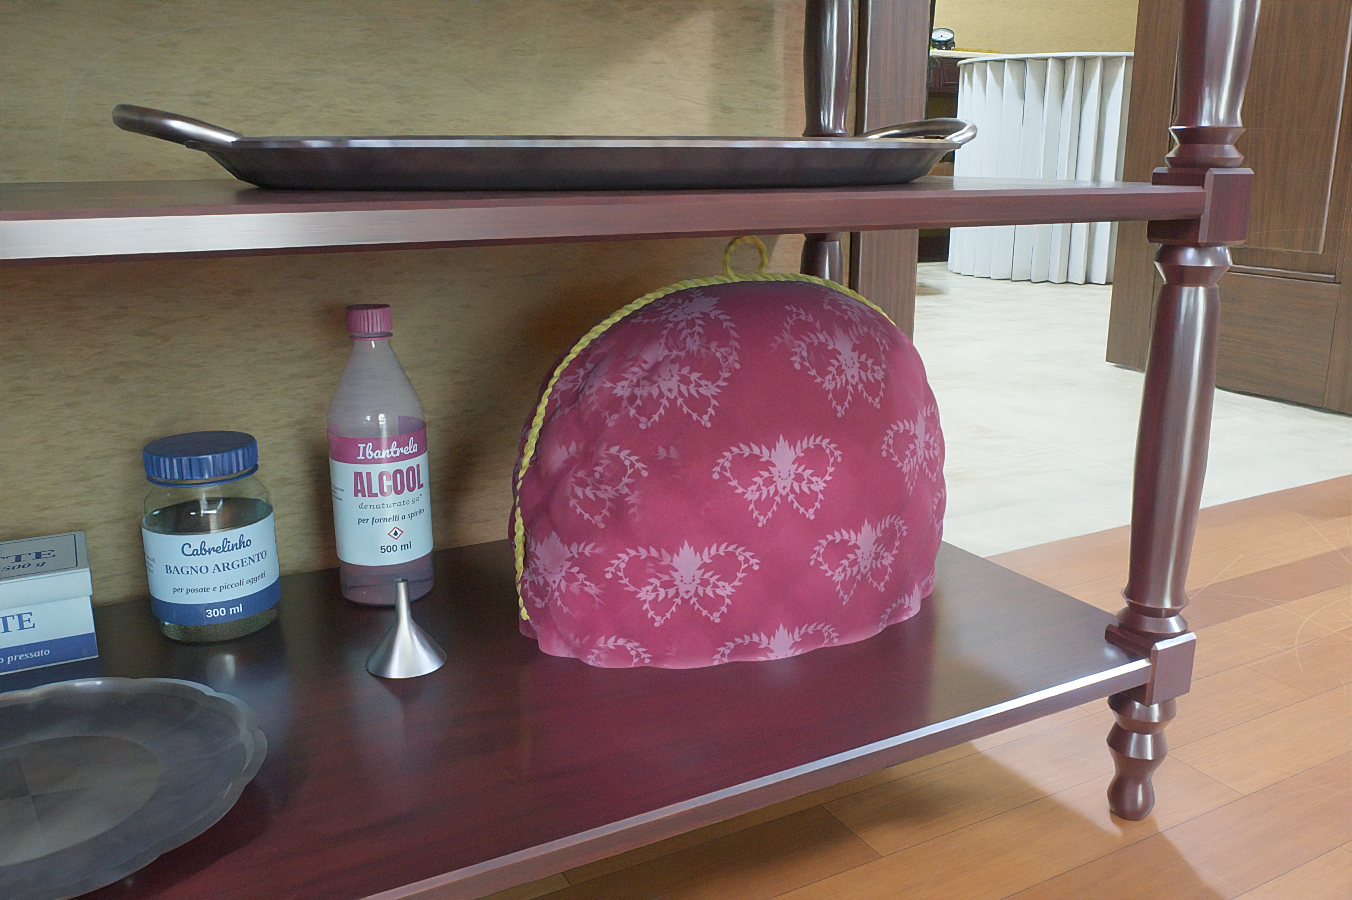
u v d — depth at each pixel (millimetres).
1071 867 703
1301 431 1803
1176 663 715
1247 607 1105
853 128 1034
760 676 684
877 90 1021
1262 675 961
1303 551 1260
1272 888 681
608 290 952
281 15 783
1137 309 2263
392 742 606
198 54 764
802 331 701
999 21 4733
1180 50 640
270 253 403
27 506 775
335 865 501
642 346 681
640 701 652
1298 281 1946
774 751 598
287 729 619
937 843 728
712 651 696
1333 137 1865
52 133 733
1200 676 959
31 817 515
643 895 677
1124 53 3559
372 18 813
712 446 667
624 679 680
